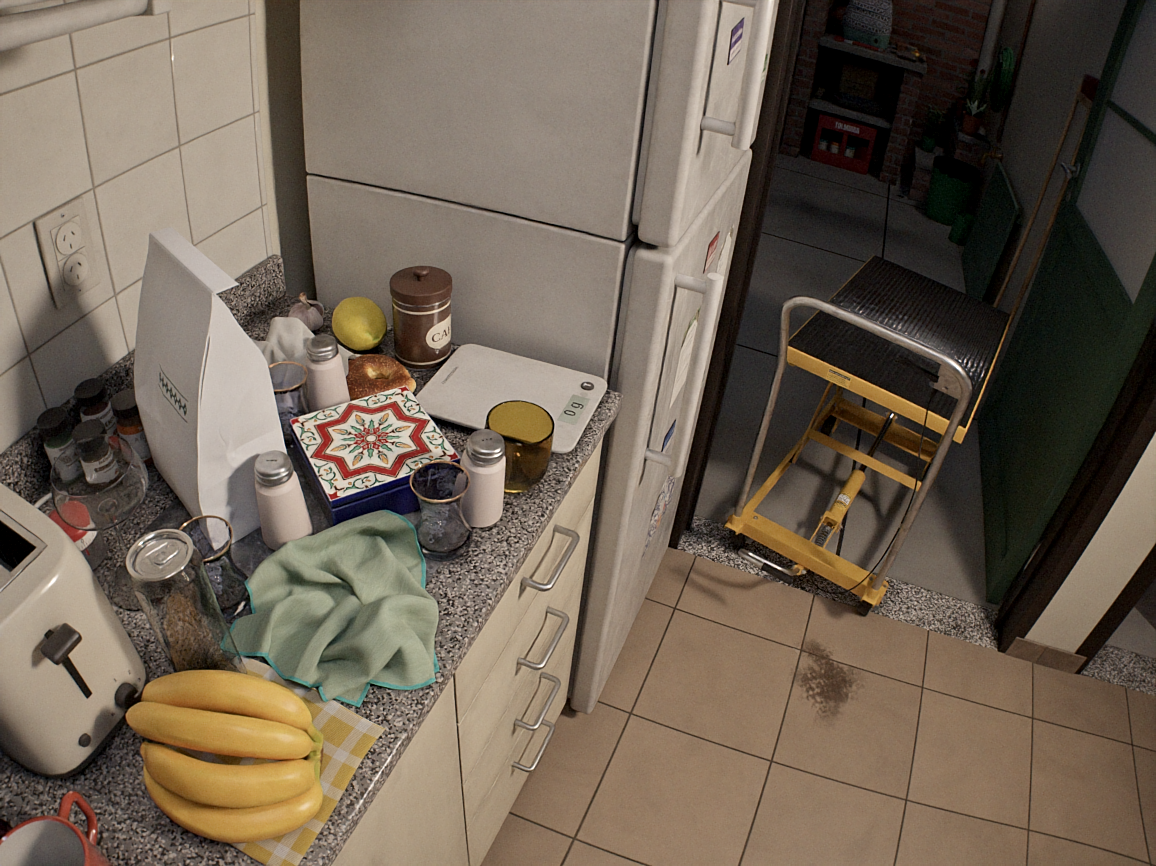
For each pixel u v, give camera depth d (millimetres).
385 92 969
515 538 851
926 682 1775
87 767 565
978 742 1630
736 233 1472
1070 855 1373
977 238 3607
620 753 1595
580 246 998
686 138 864
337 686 664
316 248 1169
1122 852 1372
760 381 2752
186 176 946
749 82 828
